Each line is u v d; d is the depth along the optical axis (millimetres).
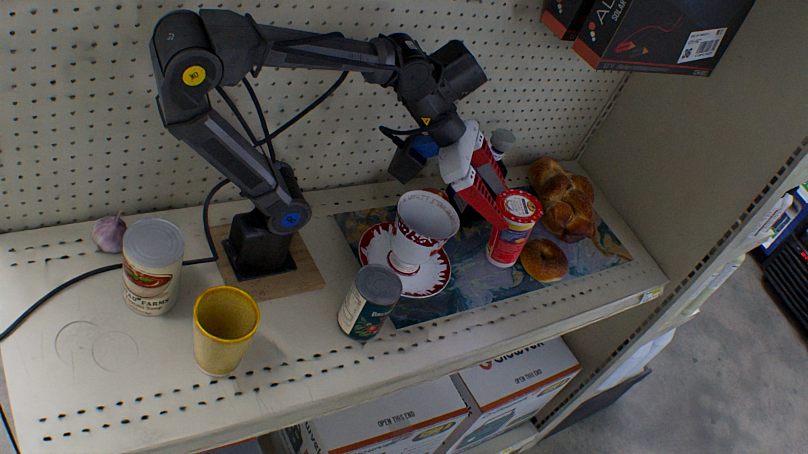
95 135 788
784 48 1010
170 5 705
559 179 1253
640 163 1334
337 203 1096
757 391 2366
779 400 2374
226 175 755
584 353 1541
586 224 1215
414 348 947
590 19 937
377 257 1028
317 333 904
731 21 1043
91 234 871
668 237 1297
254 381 817
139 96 781
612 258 1258
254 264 906
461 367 994
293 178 866
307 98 934
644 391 2158
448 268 1050
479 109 1157
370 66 699
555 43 1113
